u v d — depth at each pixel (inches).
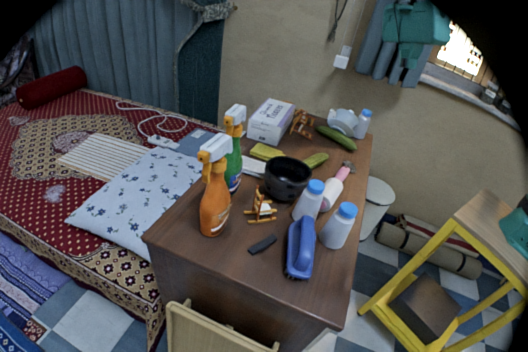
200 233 22.49
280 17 48.05
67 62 73.75
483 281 60.58
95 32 62.78
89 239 35.96
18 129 54.18
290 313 20.42
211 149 15.76
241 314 24.39
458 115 45.76
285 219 24.99
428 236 60.96
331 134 37.03
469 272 57.97
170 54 60.39
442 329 39.63
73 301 45.47
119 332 43.05
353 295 53.92
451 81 45.12
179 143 55.24
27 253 50.55
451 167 52.83
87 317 43.91
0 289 44.07
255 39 52.89
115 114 62.56
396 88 48.05
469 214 30.15
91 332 42.25
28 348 38.27
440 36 12.72
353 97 52.84
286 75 55.57
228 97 64.80
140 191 37.01
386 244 63.59
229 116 19.48
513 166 45.61
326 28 46.21
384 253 63.27
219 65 55.18
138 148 51.23
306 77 54.14
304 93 56.63
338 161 33.80
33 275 47.50
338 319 18.47
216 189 19.20
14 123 56.05
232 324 27.03
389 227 62.33
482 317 52.90
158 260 24.13
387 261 61.57
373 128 55.27
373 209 55.89
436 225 63.39
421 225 62.31
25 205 38.69
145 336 43.26
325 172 31.56
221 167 17.93
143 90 69.94
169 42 58.19
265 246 21.89
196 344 28.07
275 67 55.34
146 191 37.18
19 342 38.39
